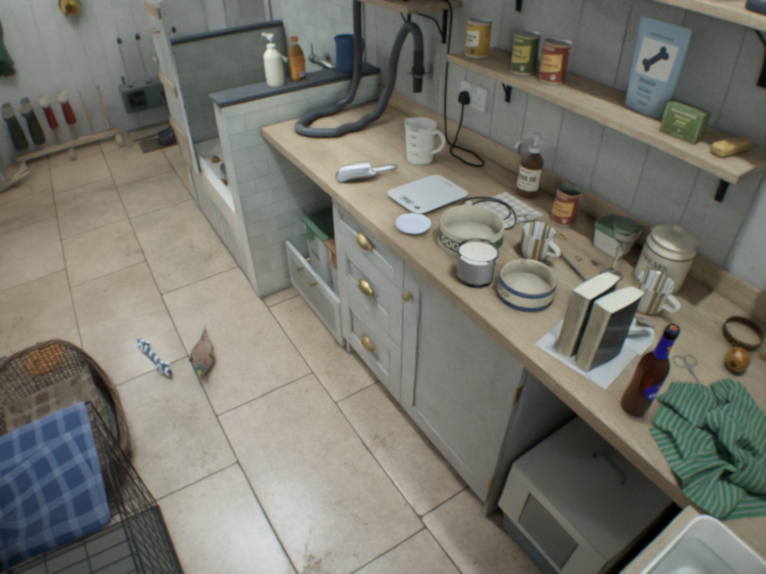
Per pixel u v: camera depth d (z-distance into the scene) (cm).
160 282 274.1
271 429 201.1
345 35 222.1
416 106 213.7
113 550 154.2
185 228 315.9
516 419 134.5
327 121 216.0
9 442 120.9
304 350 234.9
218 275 278.6
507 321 119.9
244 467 187.5
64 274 280.2
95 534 159.0
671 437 93.1
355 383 219.7
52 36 369.3
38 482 112.2
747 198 112.6
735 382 101.1
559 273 133.9
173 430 199.8
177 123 278.1
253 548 163.0
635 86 117.8
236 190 223.9
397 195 162.5
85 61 394.2
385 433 199.8
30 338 239.3
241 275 278.5
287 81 215.3
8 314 253.1
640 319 118.8
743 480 82.0
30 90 380.9
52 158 405.6
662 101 113.5
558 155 160.1
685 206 128.3
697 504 81.1
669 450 91.0
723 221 120.1
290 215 245.4
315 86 215.8
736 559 58.2
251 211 232.0
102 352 232.9
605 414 98.4
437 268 135.9
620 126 114.4
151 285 272.1
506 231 149.5
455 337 143.2
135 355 231.7
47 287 270.9
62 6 353.4
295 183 237.2
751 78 101.7
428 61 198.1
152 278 276.8
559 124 155.1
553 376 106.5
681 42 104.8
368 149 193.6
